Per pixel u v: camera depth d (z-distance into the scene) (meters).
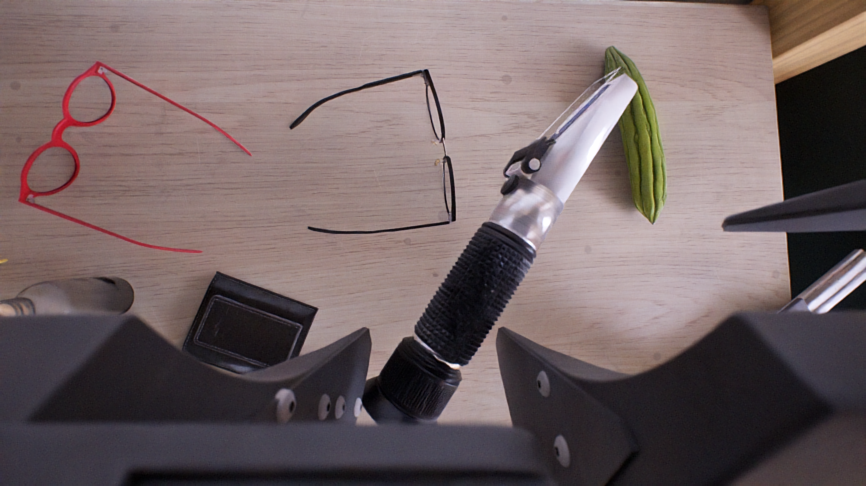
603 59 0.387
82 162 0.322
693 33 0.401
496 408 0.361
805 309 0.378
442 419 0.354
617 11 0.391
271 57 0.345
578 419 0.070
